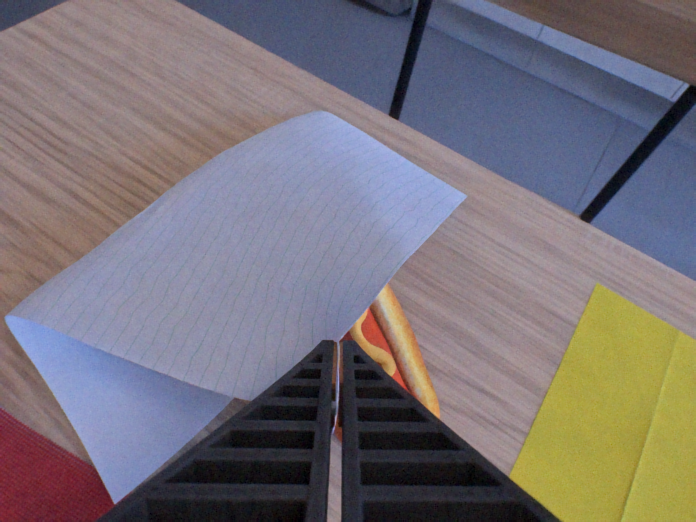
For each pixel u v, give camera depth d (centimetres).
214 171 24.5
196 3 163.7
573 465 21.7
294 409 10.4
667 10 46.1
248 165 24.3
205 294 19.4
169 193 24.0
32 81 31.9
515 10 53.3
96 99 31.6
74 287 19.8
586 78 150.9
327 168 23.4
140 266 20.5
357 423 9.6
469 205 29.7
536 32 143.7
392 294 21.5
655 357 25.2
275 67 35.2
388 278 15.1
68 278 20.2
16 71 32.3
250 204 21.8
